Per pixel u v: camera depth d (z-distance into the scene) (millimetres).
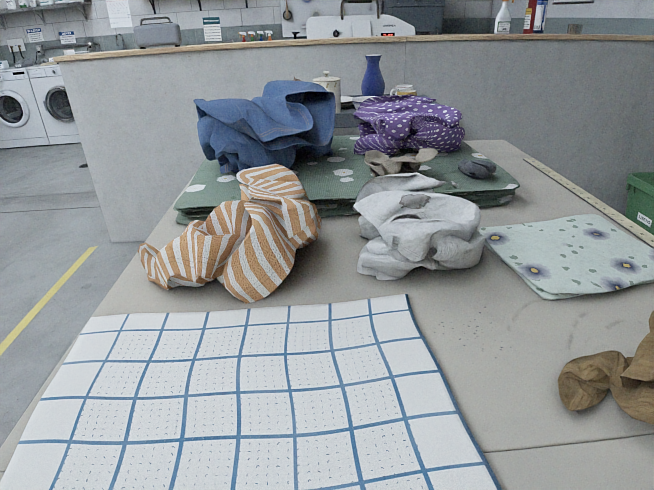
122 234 2573
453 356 431
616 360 371
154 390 398
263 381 405
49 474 318
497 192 750
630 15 2805
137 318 498
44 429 356
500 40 2123
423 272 575
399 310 495
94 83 2140
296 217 504
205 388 399
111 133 2271
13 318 1924
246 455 334
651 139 2410
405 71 2184
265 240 503
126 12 4927
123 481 315
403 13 4587
